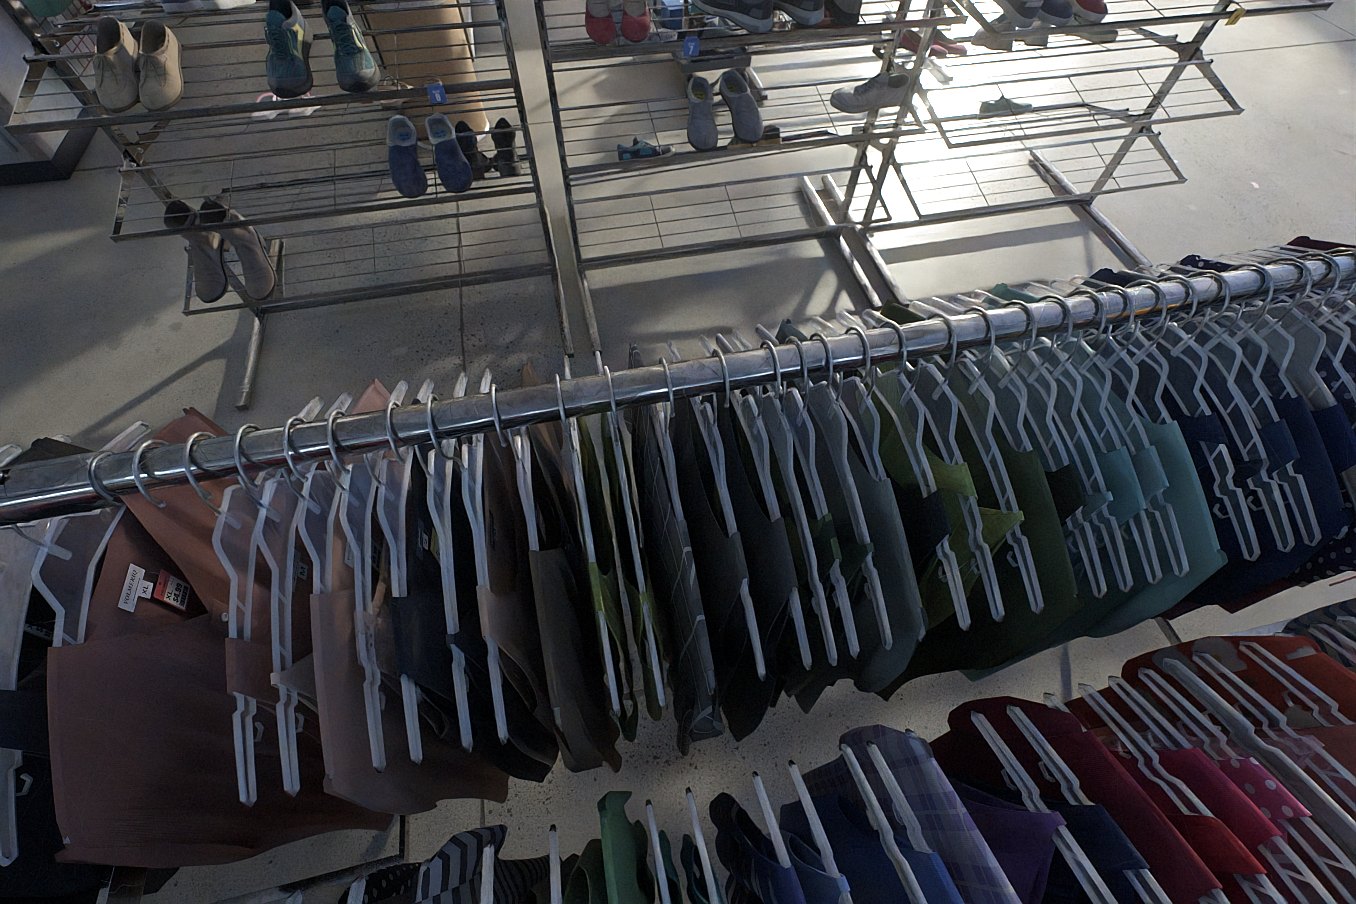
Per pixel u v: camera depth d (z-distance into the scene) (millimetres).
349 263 2555
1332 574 748
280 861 1397
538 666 702
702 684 541
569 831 1439
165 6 1587
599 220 2749
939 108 3363
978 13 1759
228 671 470
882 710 1603
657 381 462
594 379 460
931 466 620
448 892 463
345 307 2408
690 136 1815
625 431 2095
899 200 2875
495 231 2692
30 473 401
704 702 541
